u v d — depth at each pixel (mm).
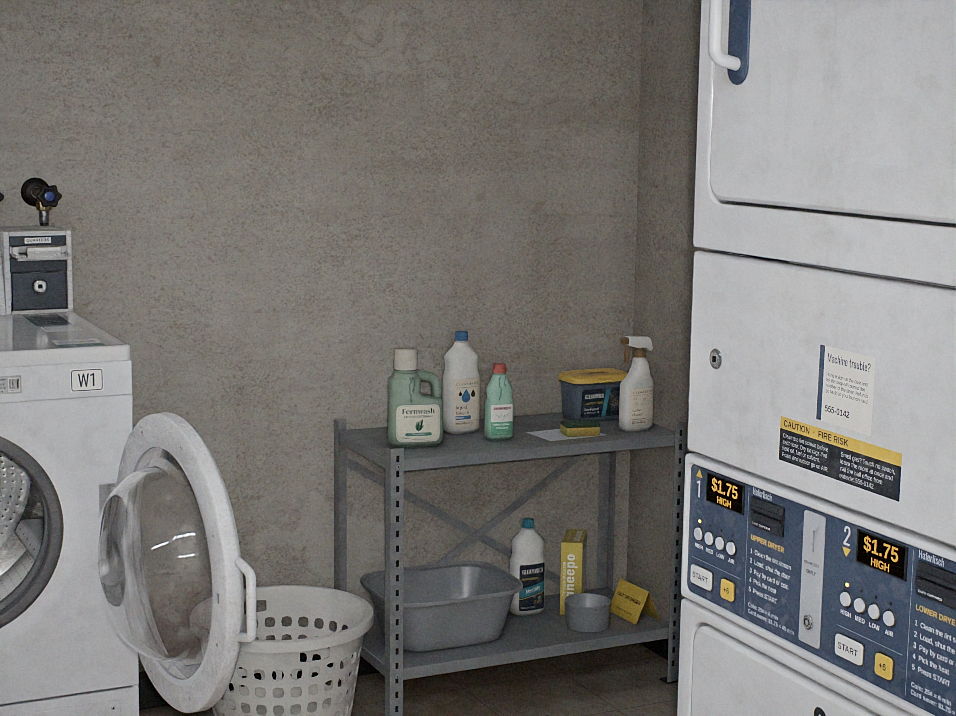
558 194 4389
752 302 2076
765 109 2018
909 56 1769
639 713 4092
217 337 4021
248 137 3978
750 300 2079
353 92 4082
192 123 3911
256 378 4083
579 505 4570
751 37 2036
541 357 4442
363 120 4106
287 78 4000
